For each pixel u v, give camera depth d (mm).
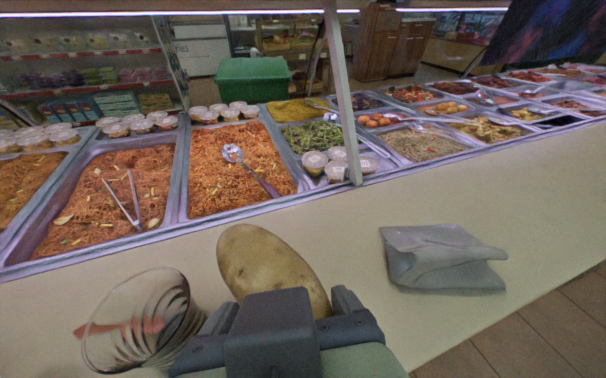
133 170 685
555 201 435
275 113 951
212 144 730
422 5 555
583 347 894
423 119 909
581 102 1133
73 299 291
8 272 324
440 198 441
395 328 266
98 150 761
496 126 894
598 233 375
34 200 539
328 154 708
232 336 69
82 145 743
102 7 368
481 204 428
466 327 267
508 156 560
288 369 67
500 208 420
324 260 335
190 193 566
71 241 493
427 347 251
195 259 336
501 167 523
